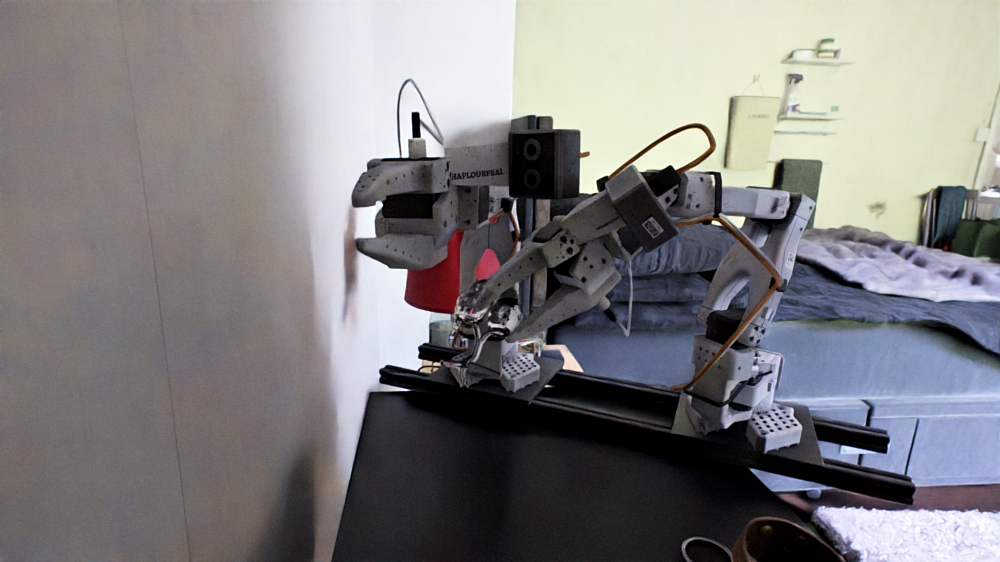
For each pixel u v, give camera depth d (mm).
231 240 400
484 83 1477
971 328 1579
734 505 493
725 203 448
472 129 1503
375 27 1409
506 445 576
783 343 1575
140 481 274
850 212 3982
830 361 1610
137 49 272
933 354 1650
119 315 255
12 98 191
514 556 422
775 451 533
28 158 198
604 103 3561
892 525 1602
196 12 342
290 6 578
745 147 3642
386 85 1446
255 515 458
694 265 1406
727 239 1402
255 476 457
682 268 1408
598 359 1512
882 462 1722
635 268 1372
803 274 2040
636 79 3549
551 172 336
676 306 1511
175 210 312
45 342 207
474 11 1429
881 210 4009
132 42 268
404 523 454
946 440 1731
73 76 223
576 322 1403
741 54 3596
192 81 335
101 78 242
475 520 460
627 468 543
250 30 446
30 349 199
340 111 909
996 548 1540
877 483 507
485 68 1467
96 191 238
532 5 3358
